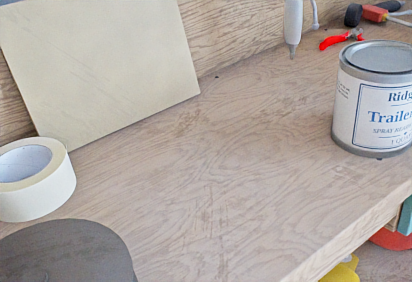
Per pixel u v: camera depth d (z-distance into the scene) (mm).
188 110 707
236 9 785
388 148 552
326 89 724
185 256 456
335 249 470
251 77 785
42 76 589
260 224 484
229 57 826
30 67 577
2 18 546
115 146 639
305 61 821
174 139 640
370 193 510
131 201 535
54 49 591
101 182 571
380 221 608
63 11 587
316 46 874
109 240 420
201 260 449
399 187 515
